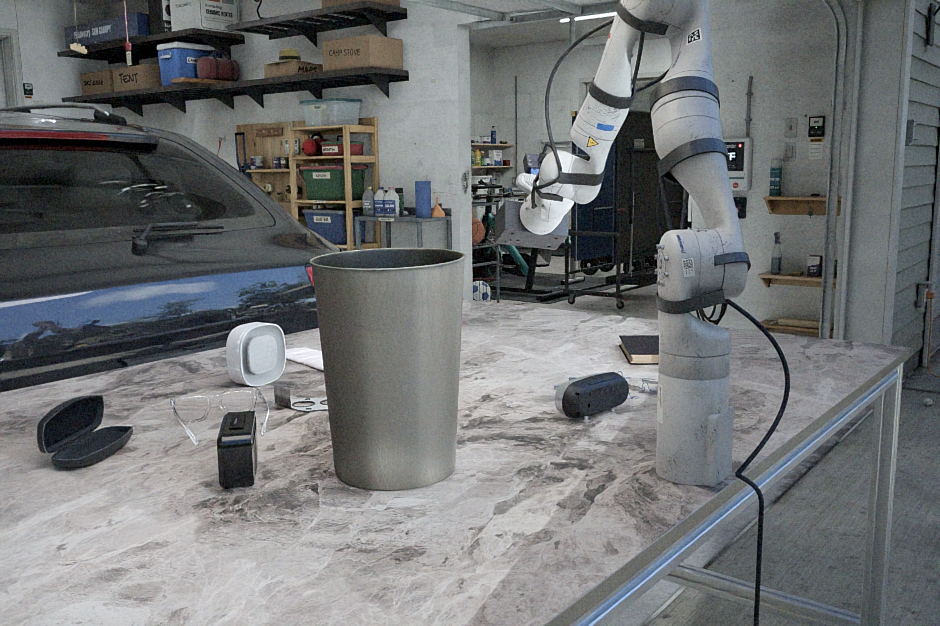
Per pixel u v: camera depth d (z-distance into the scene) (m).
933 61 4.908
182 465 1.229
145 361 2.089
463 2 5.179
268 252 2.543
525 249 9.866
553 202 1.479
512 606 0.823
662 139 1.163
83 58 9.102
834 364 1.783
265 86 7.630
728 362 1.117
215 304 2.276
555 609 0.816
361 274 1.022
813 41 4.936
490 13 5.479
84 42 8.404
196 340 2.227
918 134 4.804
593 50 11.986
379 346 1.051
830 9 4.430
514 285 9.431
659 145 1.172
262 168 7.908
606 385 1.430
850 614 2.078
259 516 1.044
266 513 1.053
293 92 7.628
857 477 3.587
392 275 1.023
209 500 1.097
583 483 1.137
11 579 0.892
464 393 1.596
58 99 8.946
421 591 0.854
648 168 8.145
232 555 0.940
